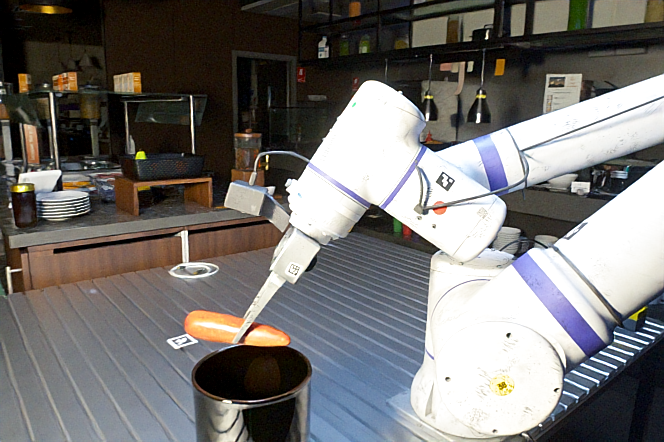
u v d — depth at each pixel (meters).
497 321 0.608
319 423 0.867
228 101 7.056
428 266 1.786
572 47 5.358
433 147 3.945
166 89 6.471
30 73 10.187
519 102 6.063
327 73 8.061
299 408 0.662
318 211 0.620
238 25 6.944
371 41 6.249
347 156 0.612
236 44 6.977
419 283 1.604
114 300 1.405
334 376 1.025
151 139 6.464
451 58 4.239
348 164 0.612
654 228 0.577
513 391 0.608
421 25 4.451
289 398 0.641
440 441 0.823
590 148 0.711
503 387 0.608
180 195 2.212
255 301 0.703
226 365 0.760
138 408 0.896
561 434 2.039
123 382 0.981
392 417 0.890
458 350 0.607
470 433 0.806
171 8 6.322
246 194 0.624
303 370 0.732
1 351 1.113
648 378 1.332
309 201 0.623
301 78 7.757
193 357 1.093
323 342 1.193
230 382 0.770
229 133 7.155
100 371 1.020
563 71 5.590
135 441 0.823
